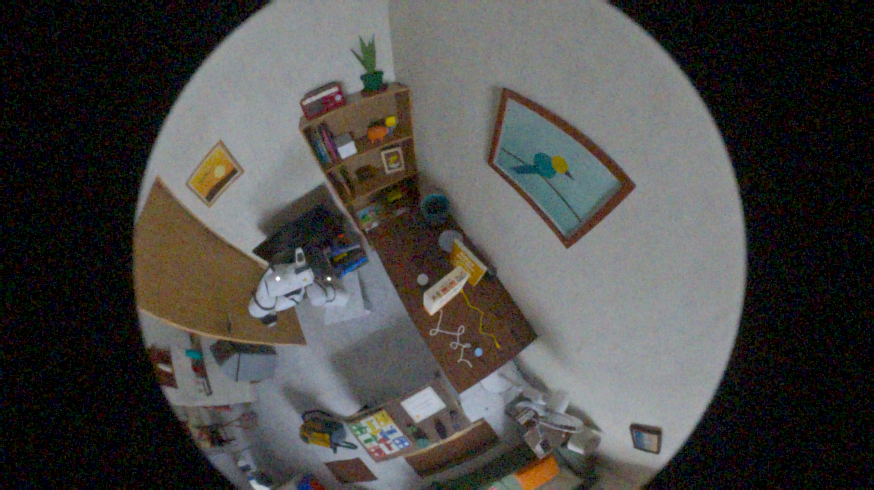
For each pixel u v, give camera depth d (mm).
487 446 1155
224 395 617
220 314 608
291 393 1276
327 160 986
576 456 600
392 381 1462
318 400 1298
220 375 736
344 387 1398
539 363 1088
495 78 377
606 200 315
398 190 1668
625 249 320
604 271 412
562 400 574
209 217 630
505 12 149
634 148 188
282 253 538
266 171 830
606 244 376
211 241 699
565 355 757
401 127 1144
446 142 842
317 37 317
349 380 1434
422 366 1533
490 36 256
